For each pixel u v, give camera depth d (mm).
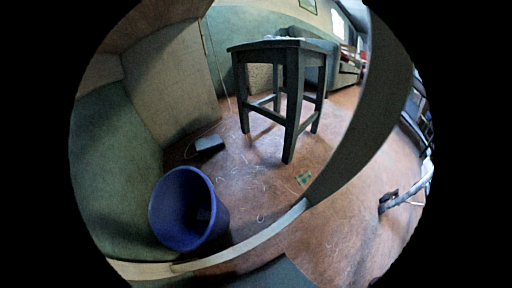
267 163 481
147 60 259
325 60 270
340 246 191
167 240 145
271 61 245
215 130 682
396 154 324
